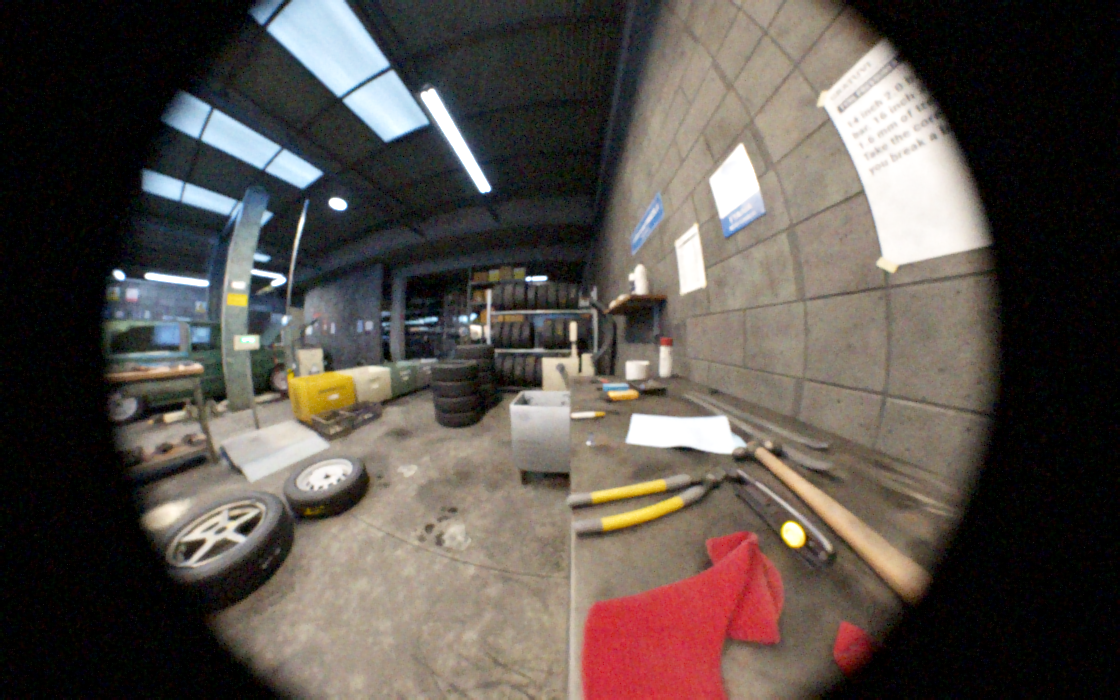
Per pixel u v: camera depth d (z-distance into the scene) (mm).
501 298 3570
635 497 203
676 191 814
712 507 157
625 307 1524
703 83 366
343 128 1383
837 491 95
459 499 1056
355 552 480
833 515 68
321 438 1303
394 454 1417
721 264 600
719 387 633
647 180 1128
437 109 1012
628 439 360
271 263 4147
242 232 1021
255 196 1044
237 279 1084
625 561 118
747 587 56
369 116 1400
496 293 3563
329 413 1600
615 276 2422
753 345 471
